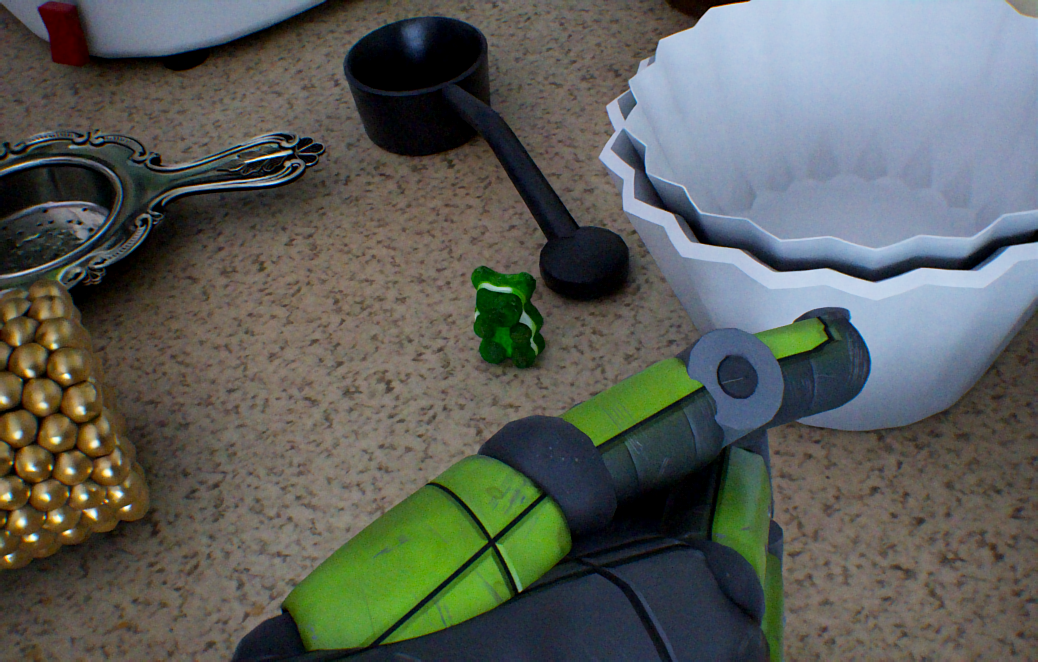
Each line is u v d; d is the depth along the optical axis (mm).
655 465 202
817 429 339
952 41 344
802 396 217
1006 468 323
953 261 279
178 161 463
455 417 357
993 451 327
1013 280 282
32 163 442
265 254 419
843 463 330
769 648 192
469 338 379
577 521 194
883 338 290
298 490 345
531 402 358
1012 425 332
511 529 184
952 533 311
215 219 436
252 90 491
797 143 367
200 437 364
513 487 189
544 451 194
